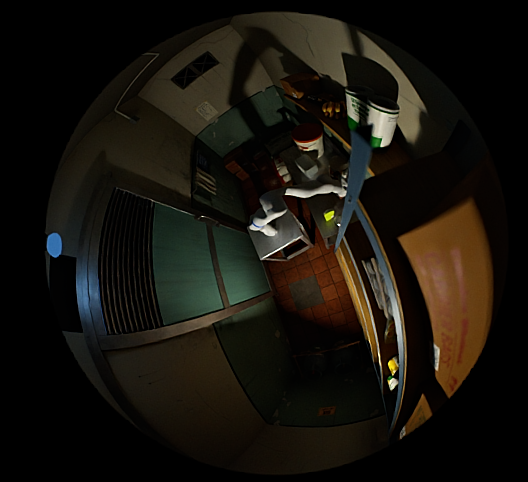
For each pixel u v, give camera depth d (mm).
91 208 260
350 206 288
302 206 2020
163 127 902
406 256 164
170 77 435
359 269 514
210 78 749
